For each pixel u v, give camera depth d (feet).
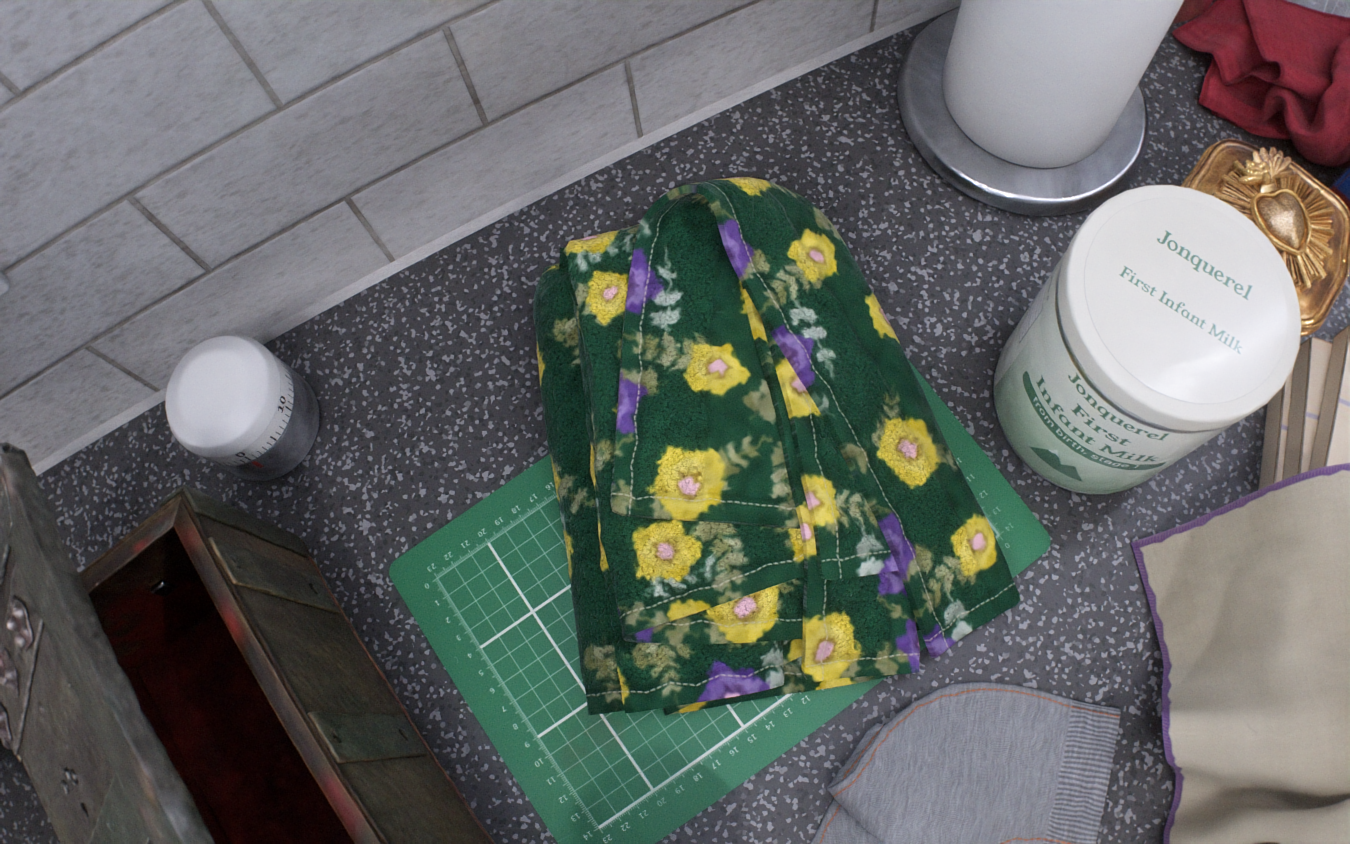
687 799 1.389
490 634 1.482
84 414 1.571
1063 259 1.199
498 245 1.692
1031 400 1.355
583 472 1.461
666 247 1.469
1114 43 1.288
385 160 1.433
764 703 1.425
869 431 1.431
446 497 1.560
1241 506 1.359
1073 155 1.592
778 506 1.374
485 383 1.615
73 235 1.208
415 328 1.655
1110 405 1.165
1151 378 1.109
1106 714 1.381
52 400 1.487
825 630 1.366
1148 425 1.151
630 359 1.427
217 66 1.105
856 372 1.460
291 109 1.238
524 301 1.656
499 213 1.703
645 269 1.463
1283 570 1.263
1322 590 1.229
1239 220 1.166
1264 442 1.487
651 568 1.348
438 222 1.646
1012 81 1.446
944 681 1.422
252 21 1.074
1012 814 1.338
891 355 1.493
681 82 1.630
